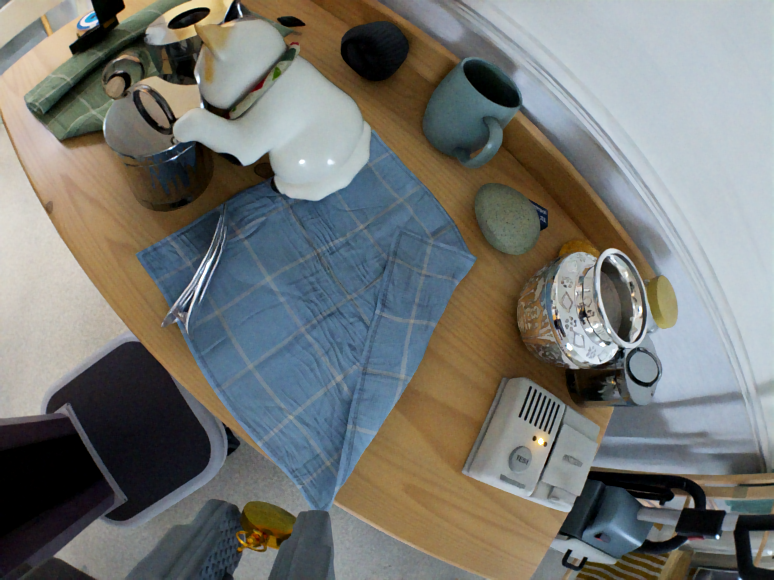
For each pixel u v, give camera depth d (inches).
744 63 6.22
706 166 10.56
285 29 13.22
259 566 30.38
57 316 28.88
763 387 14.33
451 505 10.37
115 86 6.47
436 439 10.87
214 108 9.74
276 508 4.64
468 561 9.92
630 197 14.63
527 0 10.55
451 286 12.02
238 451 34.22
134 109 6.81
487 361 12.37
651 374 11.48
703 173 10.89
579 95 11.99
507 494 11.22
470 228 13.69
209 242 9.81
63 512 11.75
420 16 13.90
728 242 11.85
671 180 12.37
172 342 8.71
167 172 7.77
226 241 10.05
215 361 9.01
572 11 9.82
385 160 13.02
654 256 15.87
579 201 15.41
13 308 25.80
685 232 12.84
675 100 9.72
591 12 9.36
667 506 38.60
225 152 7.73
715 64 7.29
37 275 28.45
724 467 22.56
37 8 18.11
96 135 8.91
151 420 23.96
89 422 21.26
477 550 10.16
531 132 14.36
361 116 9.59
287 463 8.98
